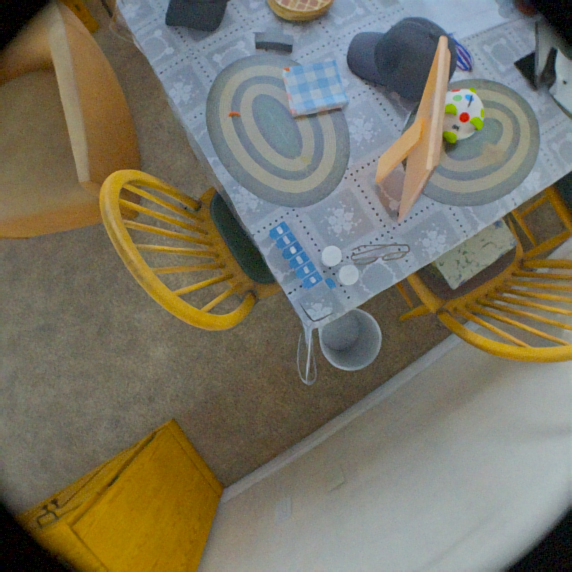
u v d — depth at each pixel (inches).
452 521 24.87
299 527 36.42
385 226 28.89
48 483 57.13
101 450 57.47
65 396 57.83
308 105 28.49
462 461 30.61
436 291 39.84
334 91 28.84
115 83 45.21
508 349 27.47
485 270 38.93
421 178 18.37
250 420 57.76
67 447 57.45
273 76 29.26
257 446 57.59
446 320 37.79
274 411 57.83
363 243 28.83
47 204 42.66
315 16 29.02
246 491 52.81
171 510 41.53
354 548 28.64
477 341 31.02
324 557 29.66
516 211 51.77
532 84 29.03
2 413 57.62
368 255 28.80
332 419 57.74
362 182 29.03
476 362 45.53
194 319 24.39
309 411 57.84
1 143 41.33
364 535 29.52
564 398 28.37
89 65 38.14
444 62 17.28
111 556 28.30
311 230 28.87
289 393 57.95
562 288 31.83
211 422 57.74
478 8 29.76
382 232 28.87
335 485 39.95
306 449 53.90
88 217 48.71
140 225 25.25
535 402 30.84
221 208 39.94
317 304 28.63
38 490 57.04
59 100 42.53
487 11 29.75
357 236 28.86
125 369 58.05
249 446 57.59
